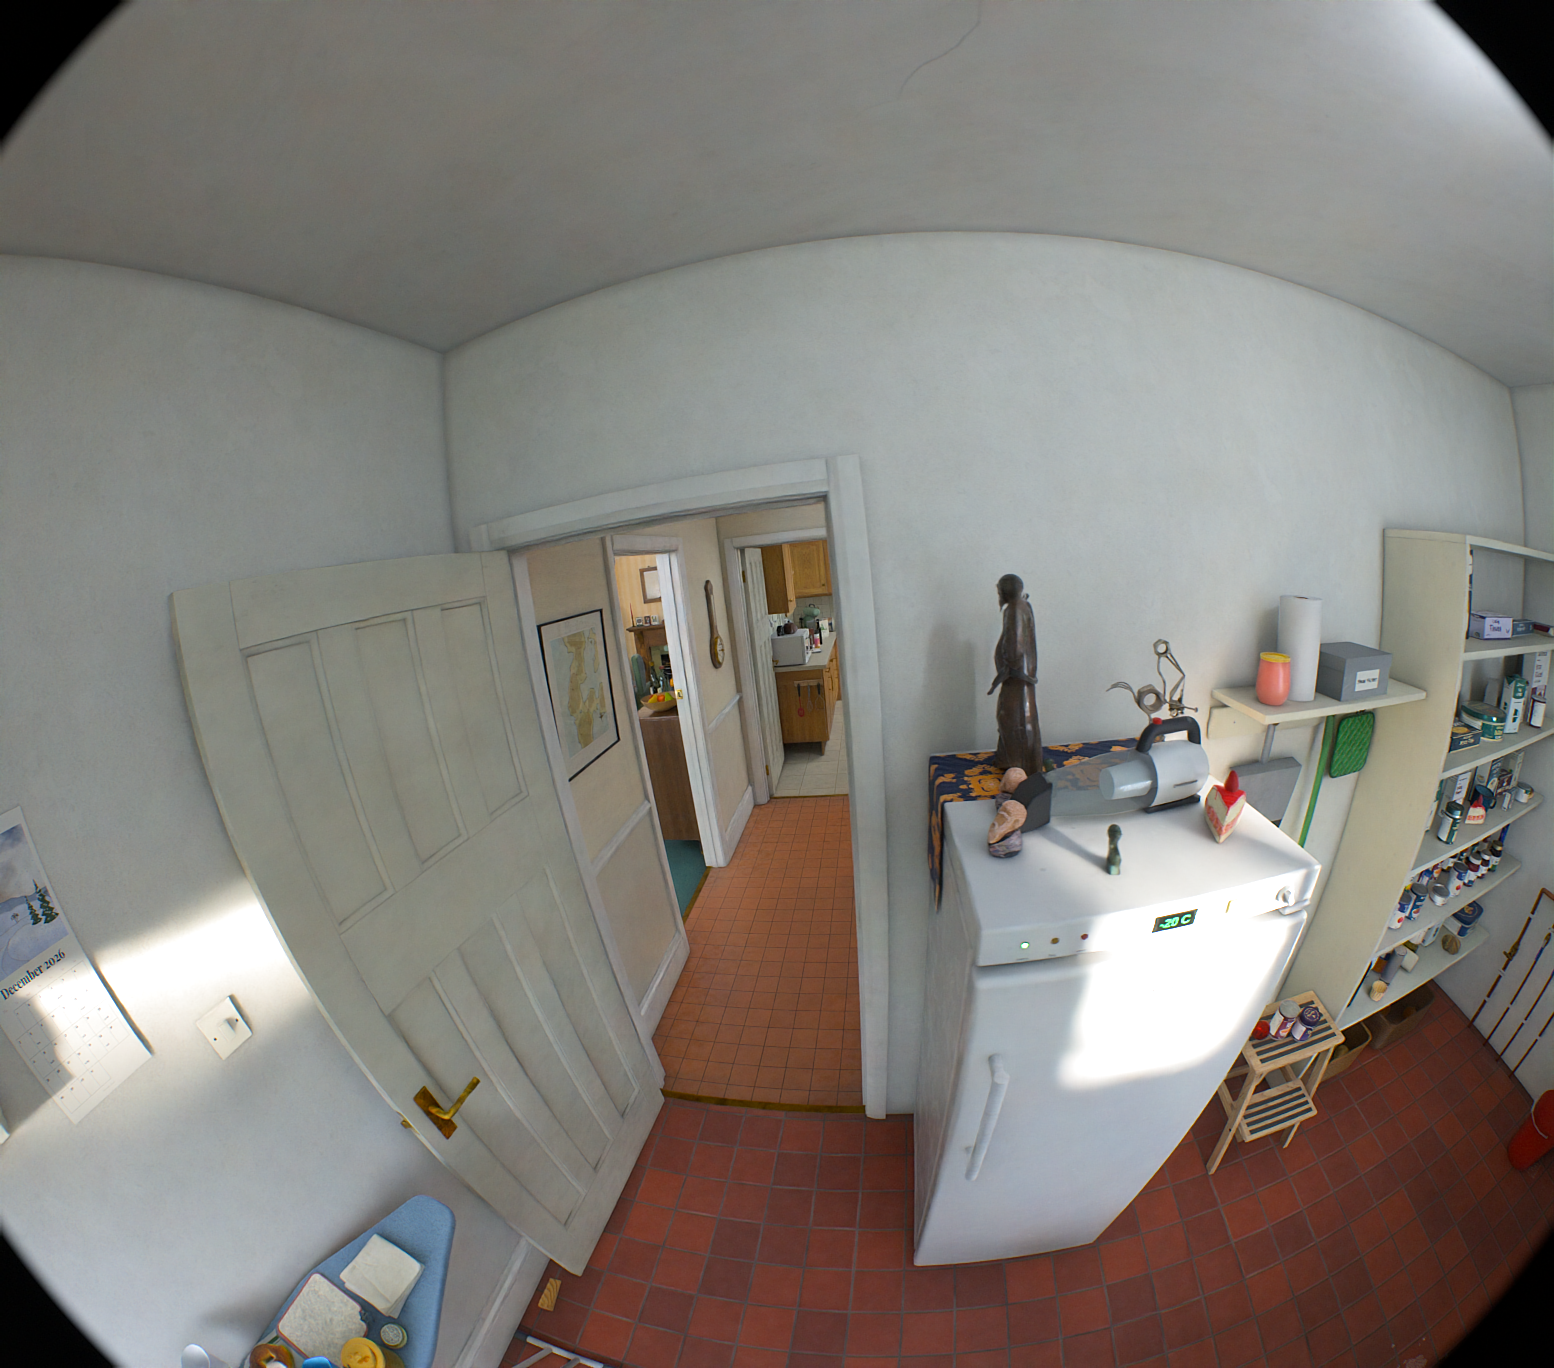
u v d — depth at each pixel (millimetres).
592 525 1127
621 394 1051
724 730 3660
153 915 371
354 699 741
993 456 970
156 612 438
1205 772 681
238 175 223
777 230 845
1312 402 755
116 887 316
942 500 1011
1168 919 514
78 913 236
